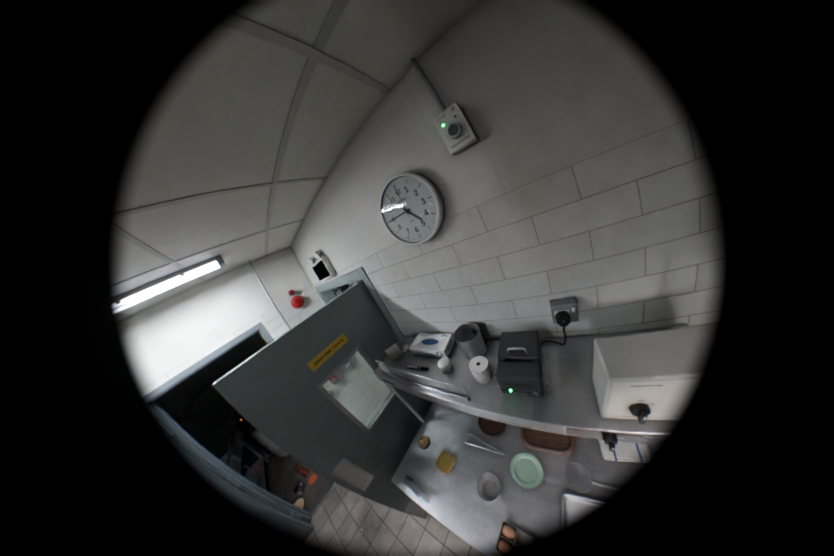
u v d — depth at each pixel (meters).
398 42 0.307
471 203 0.526
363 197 0.768
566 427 0.281
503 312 0.630
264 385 0.522
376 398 1.918
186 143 0.237
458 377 0.610
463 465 0.633
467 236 0.583
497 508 0.401
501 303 0.619
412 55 0.363
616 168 0.276
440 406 1.059
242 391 0.454
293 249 1.683
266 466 1.440
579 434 0.267
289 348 0.654
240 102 0.254
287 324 1.407
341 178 0.793
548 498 0.357
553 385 0.393
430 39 0.324
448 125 0.404
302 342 0.708
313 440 0.566
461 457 0.677
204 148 0.283
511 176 0.427
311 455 0.529
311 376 0.683
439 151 0.502
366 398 1.820
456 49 0.329
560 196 0.378
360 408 1.714
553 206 0.399
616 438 0.205
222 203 0.504
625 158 0.256
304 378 0.656
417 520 0.744
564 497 0.328
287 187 0.715
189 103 0.179
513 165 0.412
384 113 0.529
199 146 0.268
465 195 0.524
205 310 0.949
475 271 0.624
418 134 0.509
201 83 0.167
